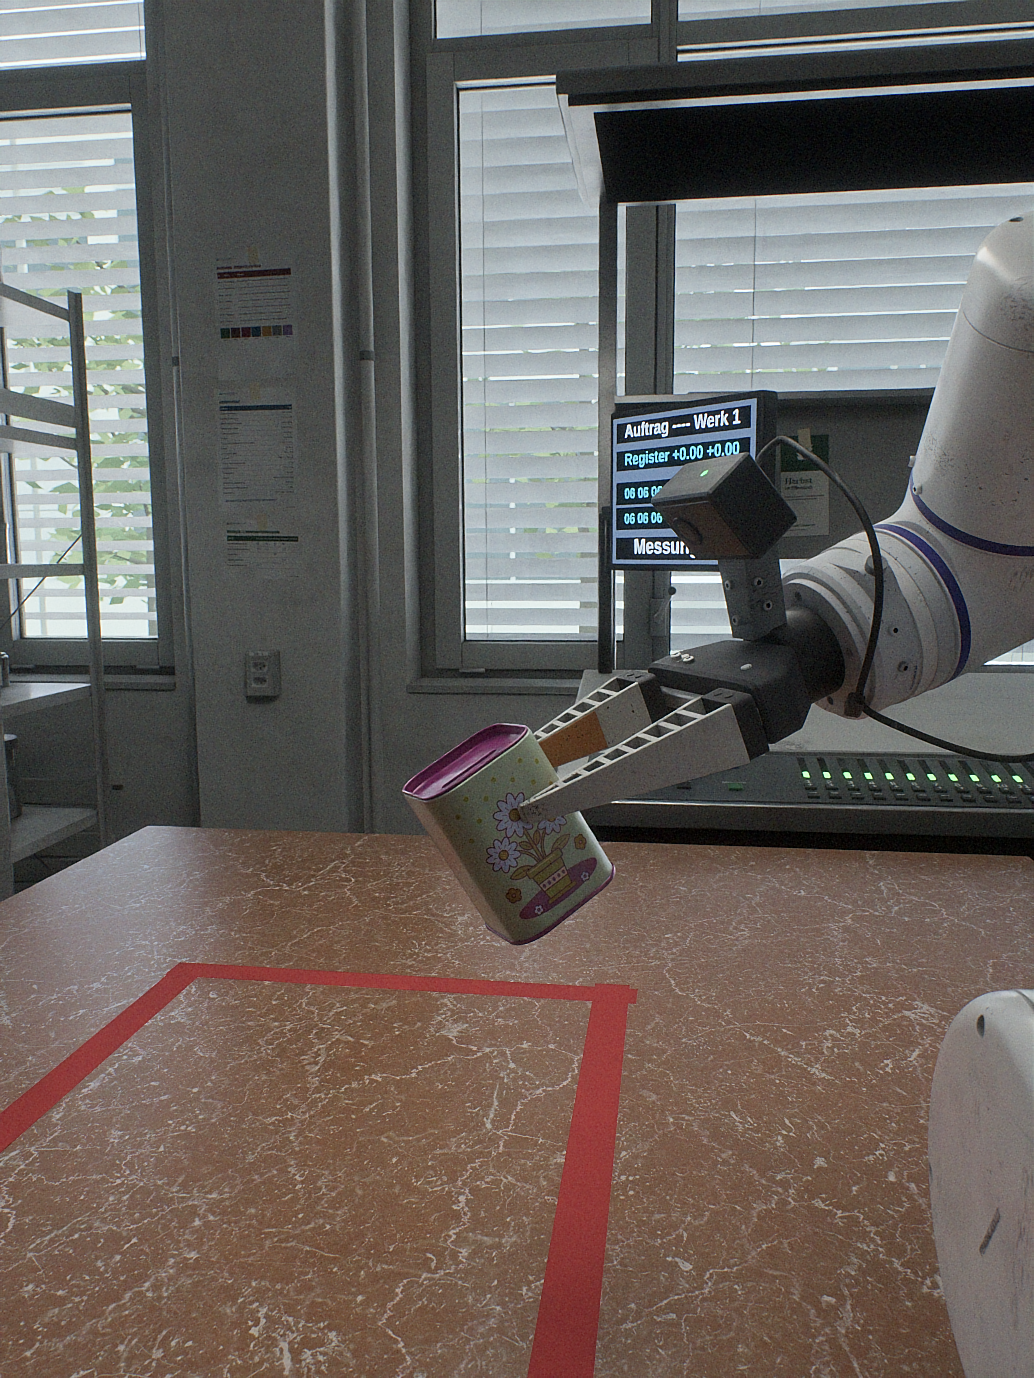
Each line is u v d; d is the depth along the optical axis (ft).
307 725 8.948
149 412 9.823
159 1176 2.398
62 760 9.863
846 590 1.845
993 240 1.600
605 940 3.831
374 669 9.142
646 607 9.445
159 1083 2.819
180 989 3.423
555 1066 2.898
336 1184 2.364
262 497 8.743
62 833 7.766
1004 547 1.804
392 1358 1.853
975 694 6.958
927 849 7.462
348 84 8.739
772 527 1.786
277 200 8.419
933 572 1.865
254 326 8.570
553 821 1.713
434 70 9.098
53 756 9.870
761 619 1.878
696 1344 1.881
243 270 8.523
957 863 4.738
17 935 3.918
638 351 9.172
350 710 9.063
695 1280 2.046
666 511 1.913
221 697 9.018
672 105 5.742
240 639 8.929
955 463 1.762
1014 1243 1.109
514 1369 1.826
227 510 8.797
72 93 9.538
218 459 8.751
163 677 9.923
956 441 1.740
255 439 8.688
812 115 5.845
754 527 1.775
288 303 8.509
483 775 1.669
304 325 8.518
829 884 4.453
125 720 9.727
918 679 1.901
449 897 4.317
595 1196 2.313
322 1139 2.545
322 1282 2.047
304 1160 2.458
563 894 1.720
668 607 9.491
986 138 6.190
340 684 8.863
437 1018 3.200
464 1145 2.516
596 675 7.634
